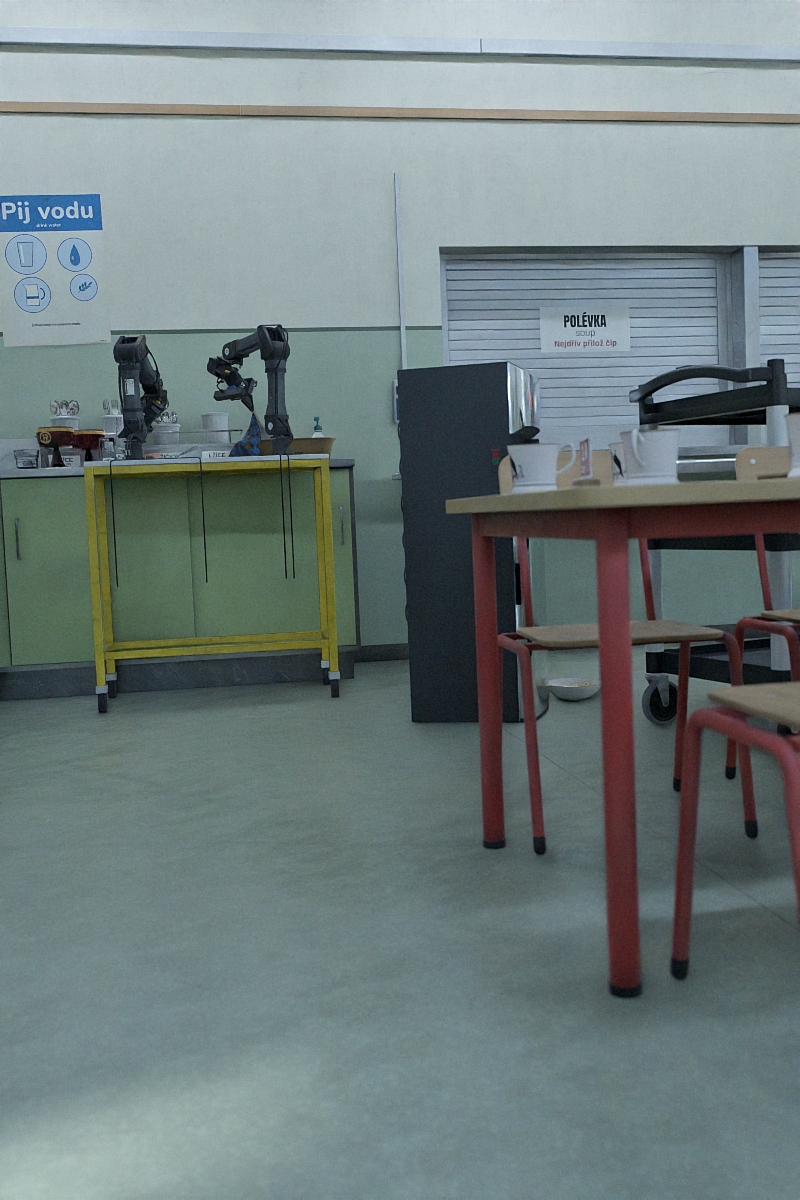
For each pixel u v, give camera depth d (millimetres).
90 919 1836
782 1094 1206
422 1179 1079
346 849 2167
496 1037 1364
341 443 4914
